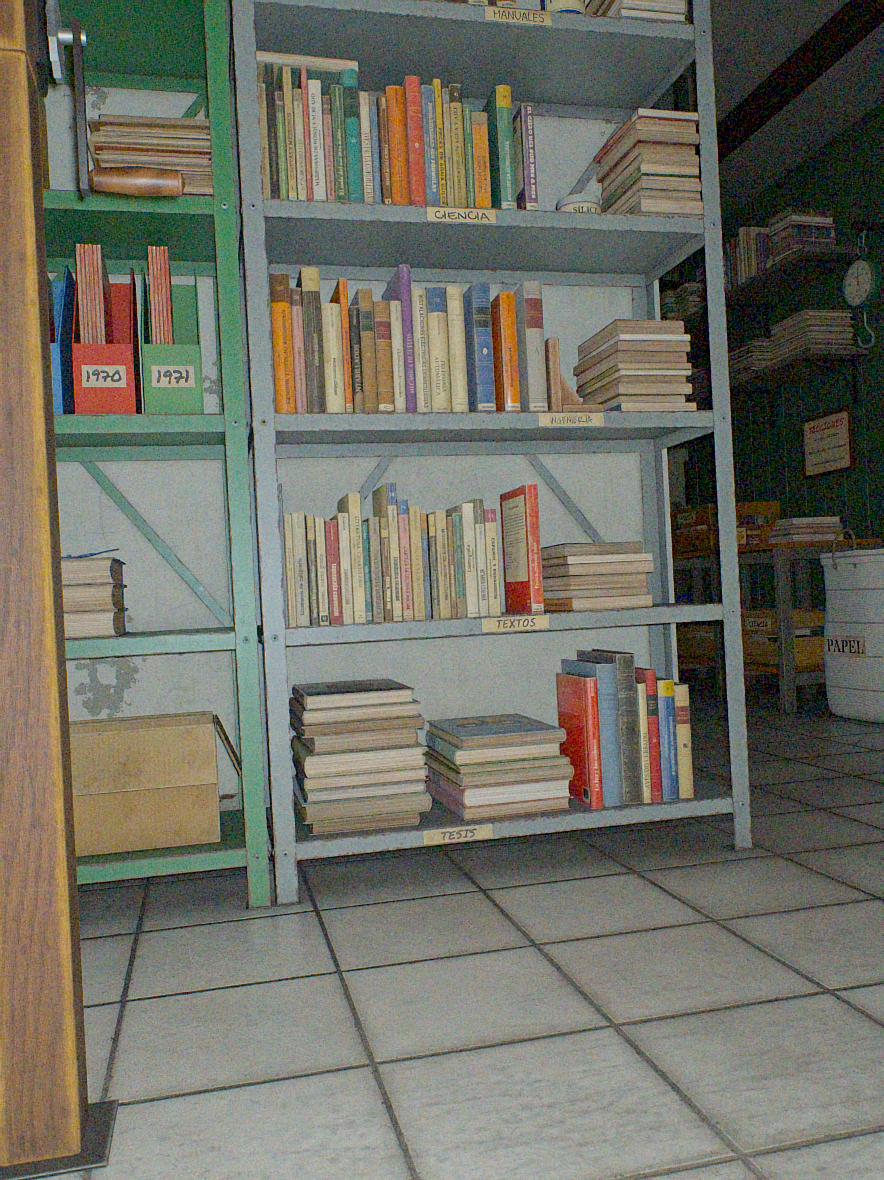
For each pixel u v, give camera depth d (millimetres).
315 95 1718
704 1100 978
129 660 1941
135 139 1656
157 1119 994
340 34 1844
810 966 1301
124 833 1670
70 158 1927
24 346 929
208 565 1978
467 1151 910
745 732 1876
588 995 1244
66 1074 930
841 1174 846
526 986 1282
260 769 1667
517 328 1850
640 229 1841
